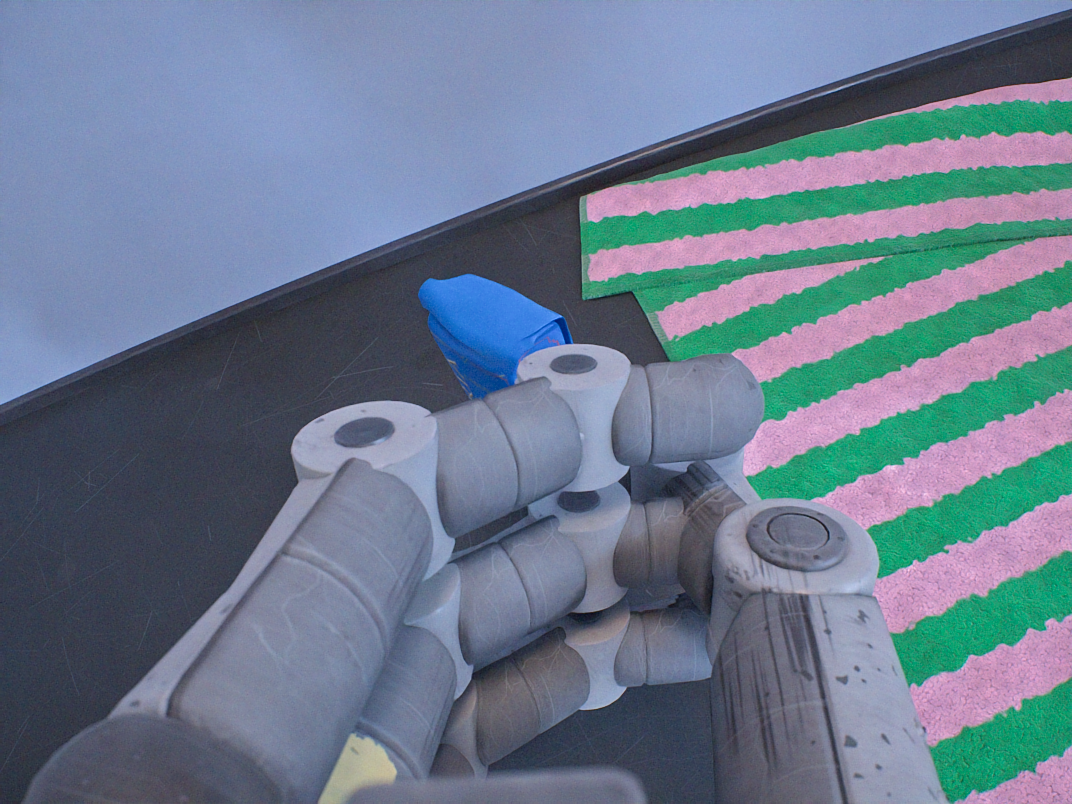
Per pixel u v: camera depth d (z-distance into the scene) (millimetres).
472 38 284
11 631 304
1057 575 209
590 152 345
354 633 81
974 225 282
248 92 278
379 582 88
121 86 262
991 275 271
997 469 232
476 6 274
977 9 323
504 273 341
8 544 333
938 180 299
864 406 257
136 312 353
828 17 312
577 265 332
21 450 366
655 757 216
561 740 226
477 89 304
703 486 142
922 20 323
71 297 334
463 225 355
